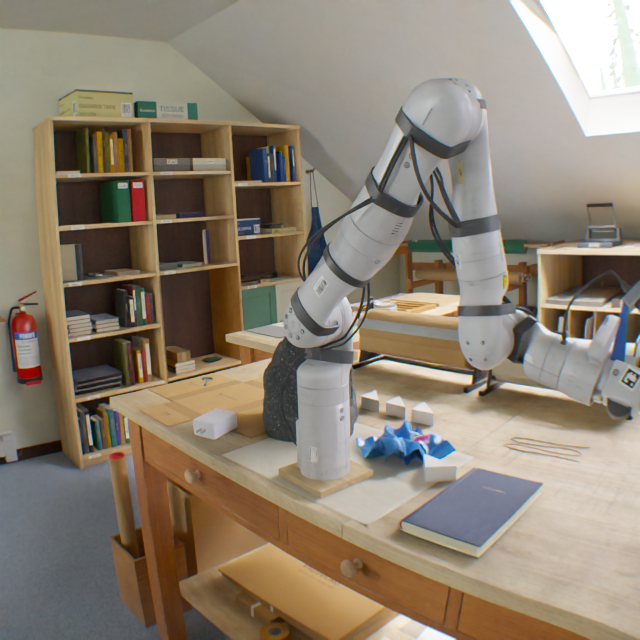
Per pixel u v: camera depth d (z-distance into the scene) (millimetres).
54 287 3008
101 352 3412
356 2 2649
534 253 3979
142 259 3404
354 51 3001
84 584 1878
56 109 3258
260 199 4138
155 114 3289
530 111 2753
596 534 625
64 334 2937
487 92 2795
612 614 459
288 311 952
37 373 3024
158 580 1505
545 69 2431
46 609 1692
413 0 2465
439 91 652
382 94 3241
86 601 1765
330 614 1296
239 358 3657
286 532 994
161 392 1563
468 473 878
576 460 866
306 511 878
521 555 632
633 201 2918
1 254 3071
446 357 1413
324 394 929
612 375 575
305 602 1365
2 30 3046
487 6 2277
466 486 830
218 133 3658
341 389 937
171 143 3707
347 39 2935
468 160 720
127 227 3523
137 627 1620
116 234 3479
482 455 978
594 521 659
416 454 986
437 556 679
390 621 1302
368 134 3697
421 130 679
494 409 1204
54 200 2908
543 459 908
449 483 891
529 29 2286
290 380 1171
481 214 697
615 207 3069
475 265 699
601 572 537
